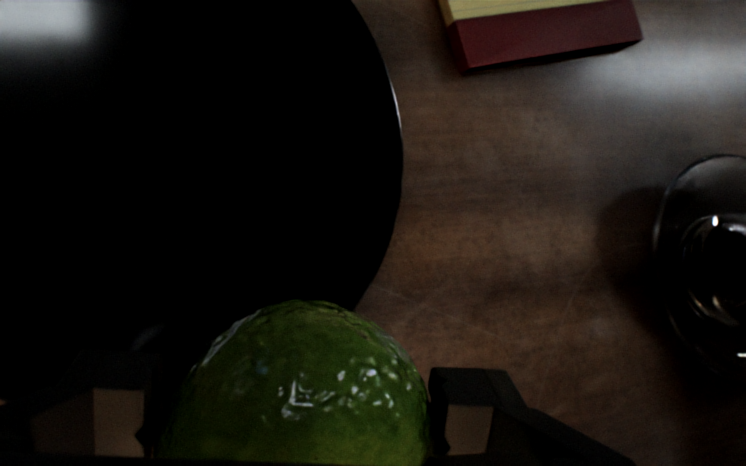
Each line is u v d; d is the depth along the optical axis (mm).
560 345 309
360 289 270
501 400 126
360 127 279
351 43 283
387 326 280
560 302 313
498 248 306
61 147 239
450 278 294
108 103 247
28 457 85
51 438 111
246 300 254
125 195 245
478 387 130
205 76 260
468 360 291
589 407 309
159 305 243
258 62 268
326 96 276
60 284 233
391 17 306
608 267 326
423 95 305
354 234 272
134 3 255
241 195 259
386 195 279
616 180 337
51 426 111
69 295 234
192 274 249
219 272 252
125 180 245
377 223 276
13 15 240
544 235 316
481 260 301
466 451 127
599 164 335
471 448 127
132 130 248
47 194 236
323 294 265
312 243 266
